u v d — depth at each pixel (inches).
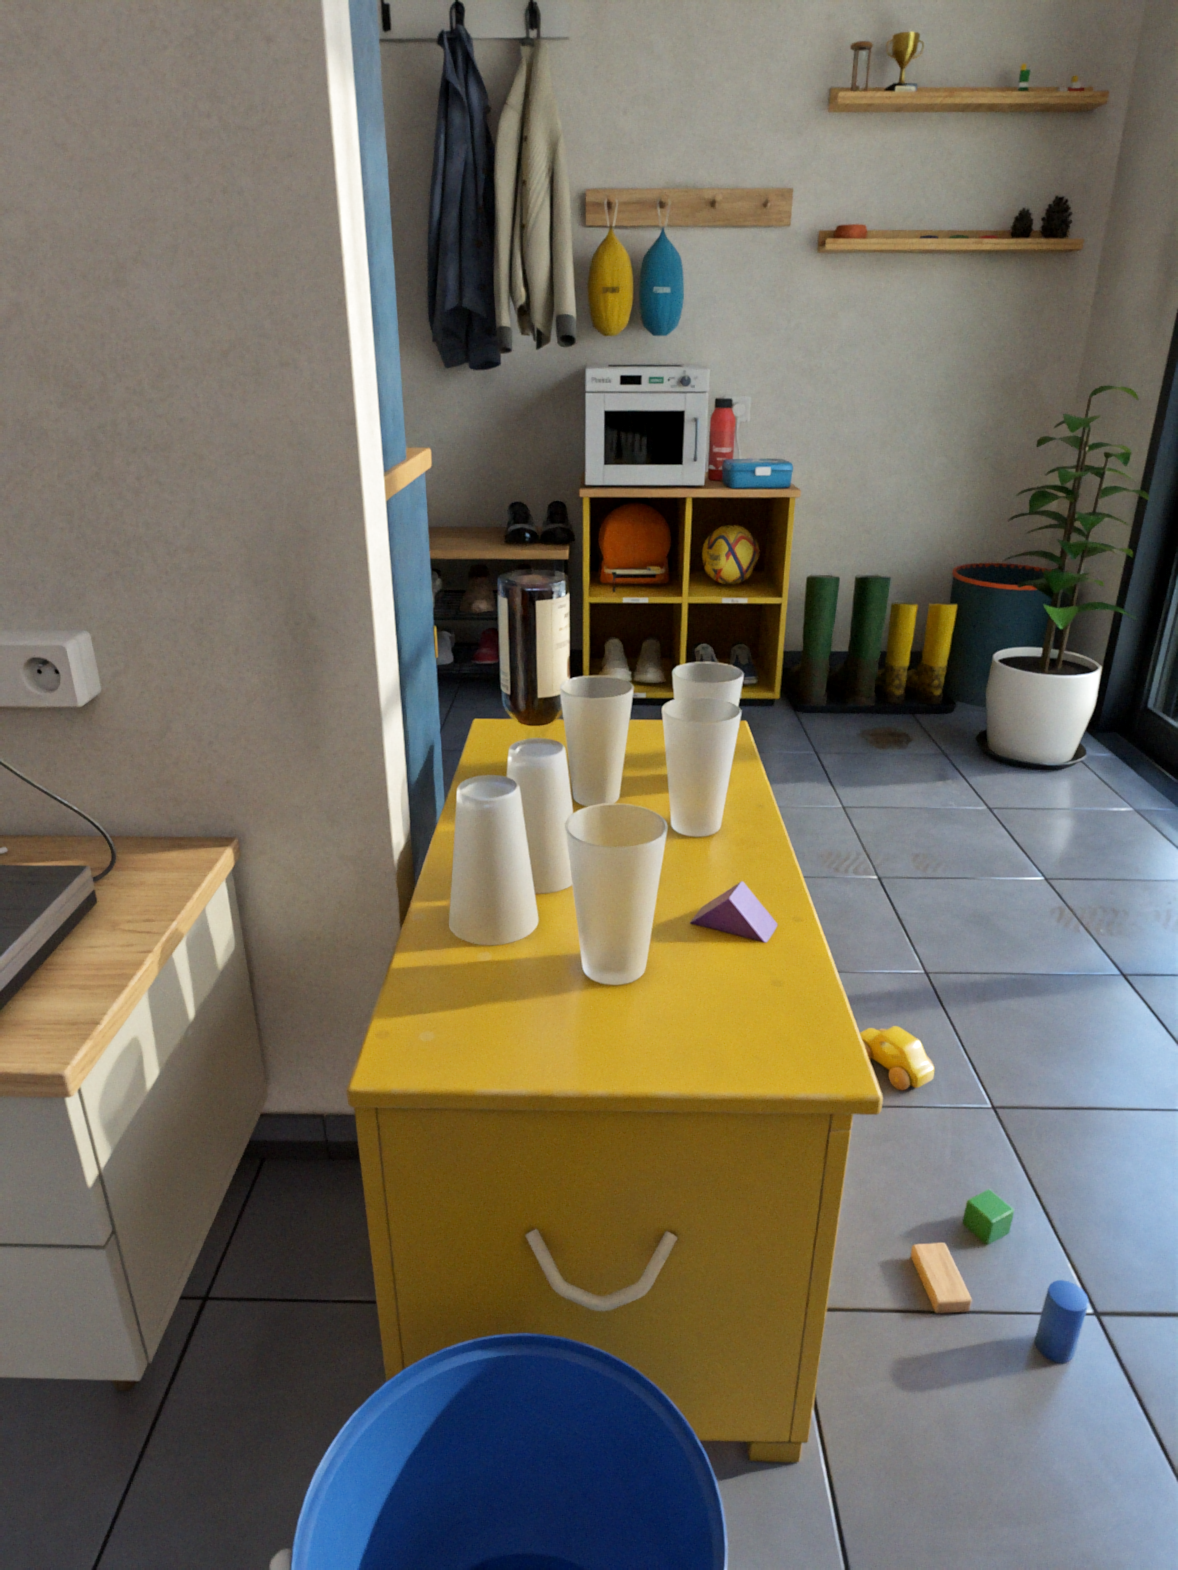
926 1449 39.33
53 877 38.23
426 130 107.21
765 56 103.91
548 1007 35.26
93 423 39.00
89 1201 33.67
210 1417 40.54
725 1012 34.99
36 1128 32.45
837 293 112.56
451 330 111.98
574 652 129.46
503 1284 35.32
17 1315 35.96
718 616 126.97
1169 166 96.97
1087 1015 64.43
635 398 104.24
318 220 36.06
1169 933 73.22
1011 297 112.31
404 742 52.84
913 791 96.01
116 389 38.48
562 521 113.98
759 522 122.24
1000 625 113.34
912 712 115.20
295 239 36.31
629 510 116.10
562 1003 35.47
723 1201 33.55
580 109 106.14
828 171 107.88
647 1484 31.40
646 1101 31.35
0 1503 37.51
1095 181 107.66
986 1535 36.48
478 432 119.32
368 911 47.47
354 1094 31.50
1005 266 111.10
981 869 82.02
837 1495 37.77
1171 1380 41.88
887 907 76.65
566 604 49.82
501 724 60.79
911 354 114.88
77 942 37.61
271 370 38.09
